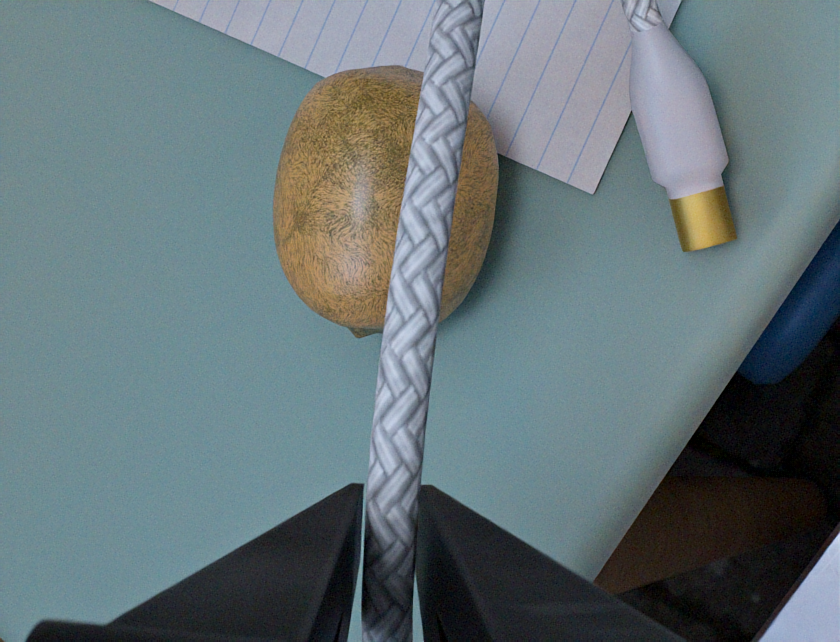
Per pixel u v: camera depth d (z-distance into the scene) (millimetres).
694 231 303
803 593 399
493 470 327
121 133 364
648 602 1036
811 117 311
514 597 160
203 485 349
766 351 568
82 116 368
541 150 328
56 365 365
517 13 332
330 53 346
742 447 1024
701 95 298
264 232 350
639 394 318
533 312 327
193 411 352
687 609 1031
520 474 325
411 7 340
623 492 319
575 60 327
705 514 651
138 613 151
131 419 357
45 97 372
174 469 352
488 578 165
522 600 160
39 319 368
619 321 320
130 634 129
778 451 1016
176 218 357
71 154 368
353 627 334
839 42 310
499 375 328
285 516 342
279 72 352
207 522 348
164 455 353
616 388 319
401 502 186
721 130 316
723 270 314
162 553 351
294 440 343
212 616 151
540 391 325
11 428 368
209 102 357
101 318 362
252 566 165
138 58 364
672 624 1030
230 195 353
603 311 322
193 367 353
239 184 353
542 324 326
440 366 333
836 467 1003
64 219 368
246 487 346
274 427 345
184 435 352
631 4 295
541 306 326
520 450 325
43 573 361
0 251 373
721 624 1022
